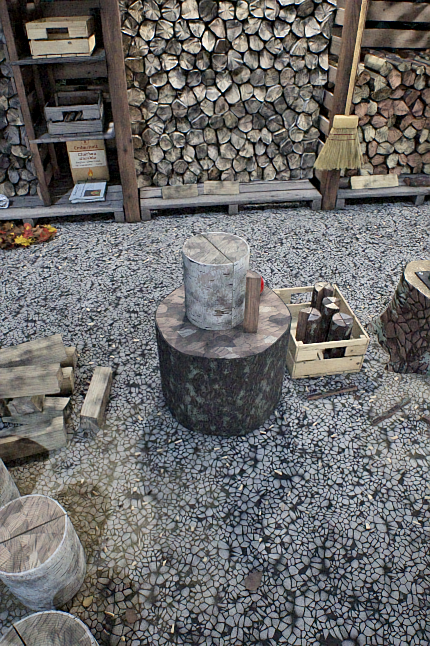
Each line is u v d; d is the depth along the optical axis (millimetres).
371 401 1584
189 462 1388
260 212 2802
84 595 1080
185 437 1462
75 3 2773
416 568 1129
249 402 1370
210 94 2560
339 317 1621
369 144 2871
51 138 2402
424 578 1108
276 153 2852
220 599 1076
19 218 2570
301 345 1564
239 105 2615
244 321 1292
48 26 2083
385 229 2632
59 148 3228
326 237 2546
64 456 1401
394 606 1058
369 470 1363
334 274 2239
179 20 2284
